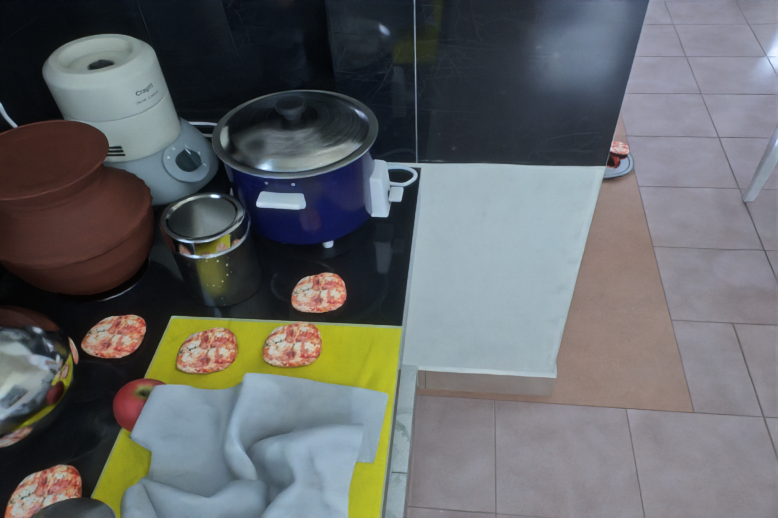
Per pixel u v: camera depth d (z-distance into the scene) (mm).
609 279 2012
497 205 1252
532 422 1681
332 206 972
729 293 1955
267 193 939
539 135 1121
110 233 893
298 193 937
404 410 1596
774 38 2982
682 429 1653
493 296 1456
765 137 2476
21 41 1069
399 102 1097
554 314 1483
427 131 1135
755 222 2160
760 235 2117
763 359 1788
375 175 1009
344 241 1070
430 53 1025
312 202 954
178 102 1297
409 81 1065
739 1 3247
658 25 3117
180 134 1155
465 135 1134
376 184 1010
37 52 1109
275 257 1050
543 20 970
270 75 1230
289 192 936
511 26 981
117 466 807
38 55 1112
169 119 1117
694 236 2127
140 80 1032
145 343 939
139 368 909
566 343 1850
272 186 931
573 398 1726
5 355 752
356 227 1033
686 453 1608
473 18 977
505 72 1038
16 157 877
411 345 1628
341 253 1051
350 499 765
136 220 918
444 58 1030
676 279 2001
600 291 1980
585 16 960
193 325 957
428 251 1366
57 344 802
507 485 1568
